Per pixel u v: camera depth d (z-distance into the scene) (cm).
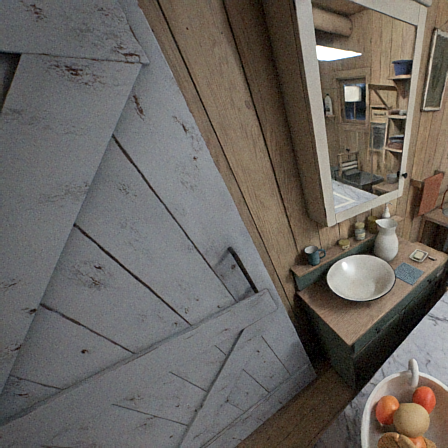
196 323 63.8
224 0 45.9
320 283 114.7
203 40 46.6
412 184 138.2
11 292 35.6
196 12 44.1
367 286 112.3
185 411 79.0
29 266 35.5
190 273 55.4
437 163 152.9
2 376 39.9
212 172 47.7
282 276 98.0
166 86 36.9
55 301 40.8
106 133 34.1
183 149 42.5
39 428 48.1
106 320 48.0
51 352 44.2
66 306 42.2
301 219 89.8
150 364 58.5
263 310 78.0
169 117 39.0
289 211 83.6
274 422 129.1
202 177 46.9
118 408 60.4
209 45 47.5
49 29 26.9
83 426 56.2
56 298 40.7
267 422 129.1
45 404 46.7
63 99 30.1
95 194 37.5
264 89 58.7
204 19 45.2
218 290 63.4
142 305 51.4
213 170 47.6
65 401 48.9
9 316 36.8
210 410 86.1
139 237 44.6
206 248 55.0
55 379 47.0
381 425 47.2
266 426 127.5
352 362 103.5
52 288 39.7
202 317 64.2
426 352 75.0
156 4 40.2
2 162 29.3
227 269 62.0
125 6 30.6
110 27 29.7
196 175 46.0
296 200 83.5
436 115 123.1
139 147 38.3
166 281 52.4
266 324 83.2
